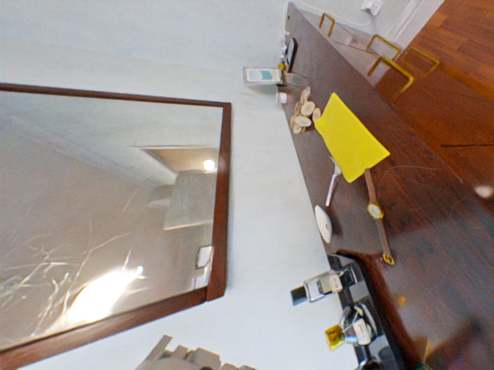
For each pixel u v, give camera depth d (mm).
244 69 806
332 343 250
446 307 170
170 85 764
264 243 452
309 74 489
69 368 258
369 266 283
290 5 628
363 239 294
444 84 510
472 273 148
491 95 718
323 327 376
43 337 260
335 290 291
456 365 165
